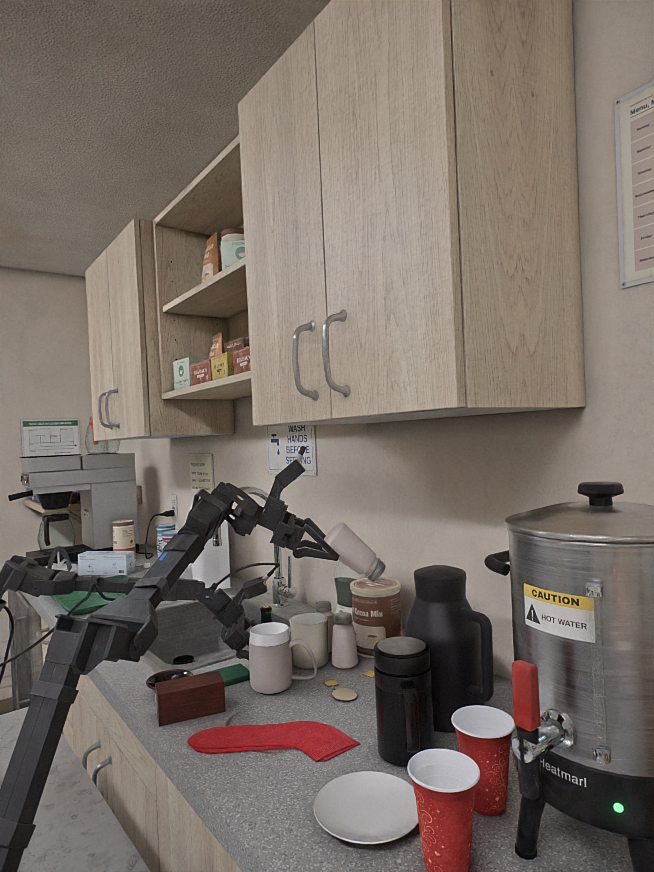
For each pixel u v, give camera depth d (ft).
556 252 2.997
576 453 3.205
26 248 9.119
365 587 4.150
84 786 3.398
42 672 2.143
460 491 3.899
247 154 3.957
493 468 3.668
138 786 3.832
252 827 2.361
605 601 1.801
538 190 2.910
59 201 7.456
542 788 1.975
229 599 3.918
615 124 2.948
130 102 5.394
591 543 1.810
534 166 2.893
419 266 2.681
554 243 2.987
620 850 2.151
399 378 2.822
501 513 3.633
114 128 5.817
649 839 1.789
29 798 1.945
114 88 5.177
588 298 3.112
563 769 1.897
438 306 2.595
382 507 4.561
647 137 2.825
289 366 3.638
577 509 2.024
